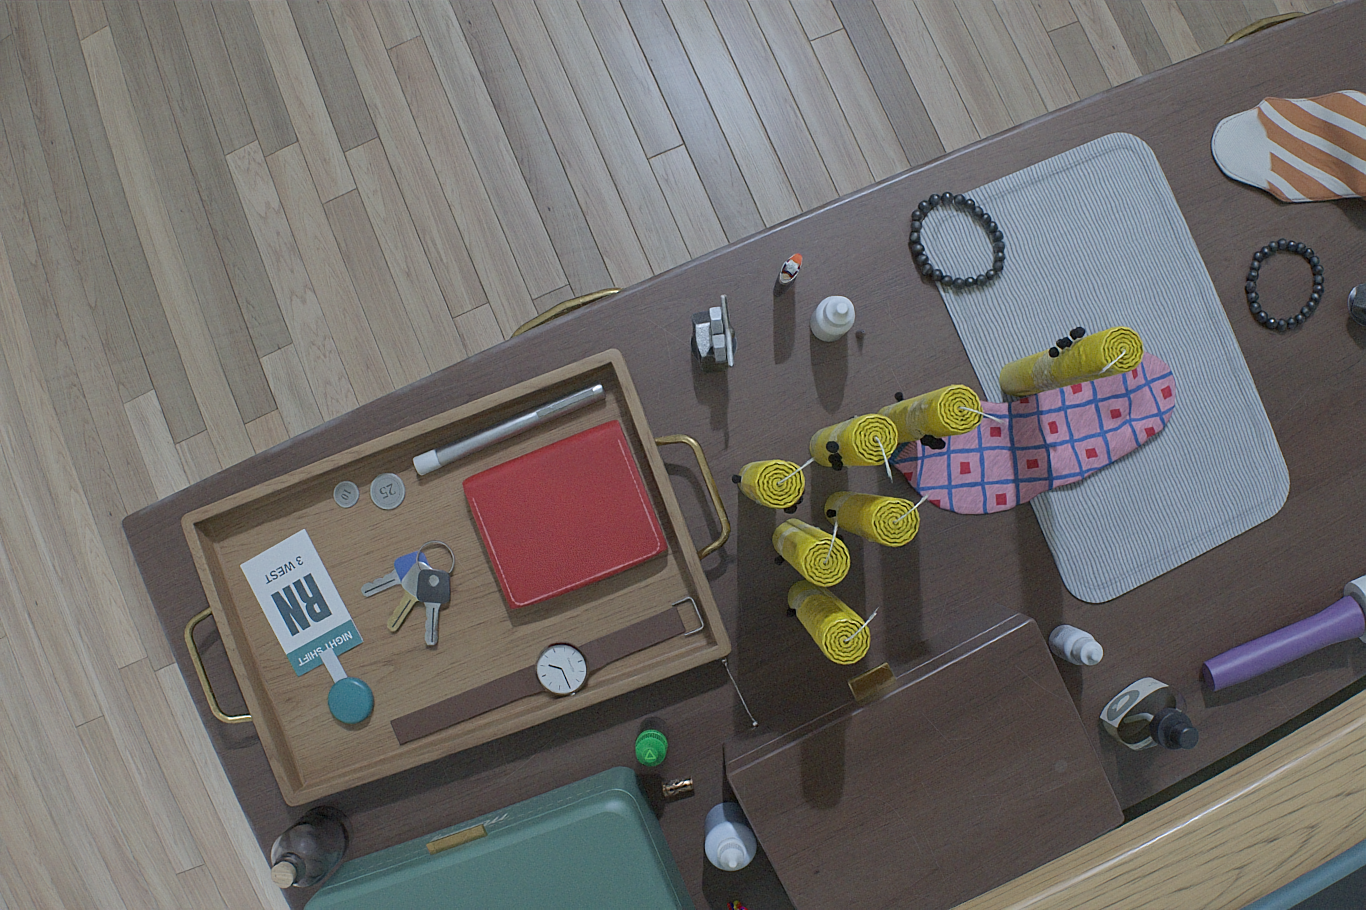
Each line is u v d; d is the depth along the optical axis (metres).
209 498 0.772
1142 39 1.663
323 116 1.648
